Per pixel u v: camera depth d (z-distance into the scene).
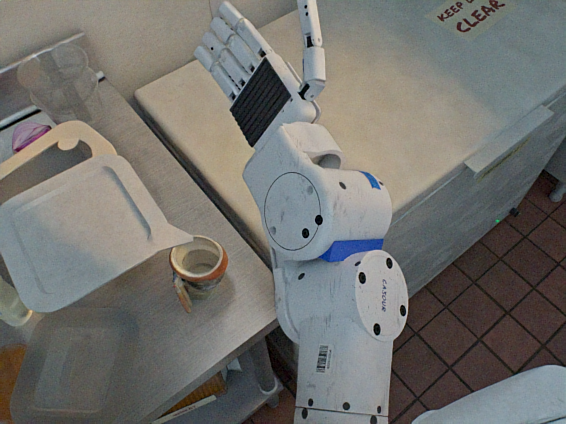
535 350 1.588
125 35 1.049
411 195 0.892
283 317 0.422
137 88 1.166
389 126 0.983
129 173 0.654
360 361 0.365
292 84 0.458
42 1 0.890
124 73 1.113
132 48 1.082
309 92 0.442
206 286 0.707
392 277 0.411
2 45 0.896
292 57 1.107
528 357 1.576
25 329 0.731
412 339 1.619
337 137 0.970
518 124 1.004
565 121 1.345
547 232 1.834
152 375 0.689
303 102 0.447
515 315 1.656
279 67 0.468
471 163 0.949
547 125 1.230
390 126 0.983
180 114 1.015
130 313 0.742
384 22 1.171
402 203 0.884
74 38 0.953
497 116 0.993
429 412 0.132
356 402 0.355
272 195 0.407
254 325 0.728
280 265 0.433
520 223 1.859
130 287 0.766
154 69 1.160
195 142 0.971
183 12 1.104
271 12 1.279
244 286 0.763
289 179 0.392
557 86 1.043
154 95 1.048
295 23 1.176
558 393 0.126
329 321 0.386
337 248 0.390
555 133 1.367
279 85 0.455
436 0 1.217
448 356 1.584
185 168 1.037
